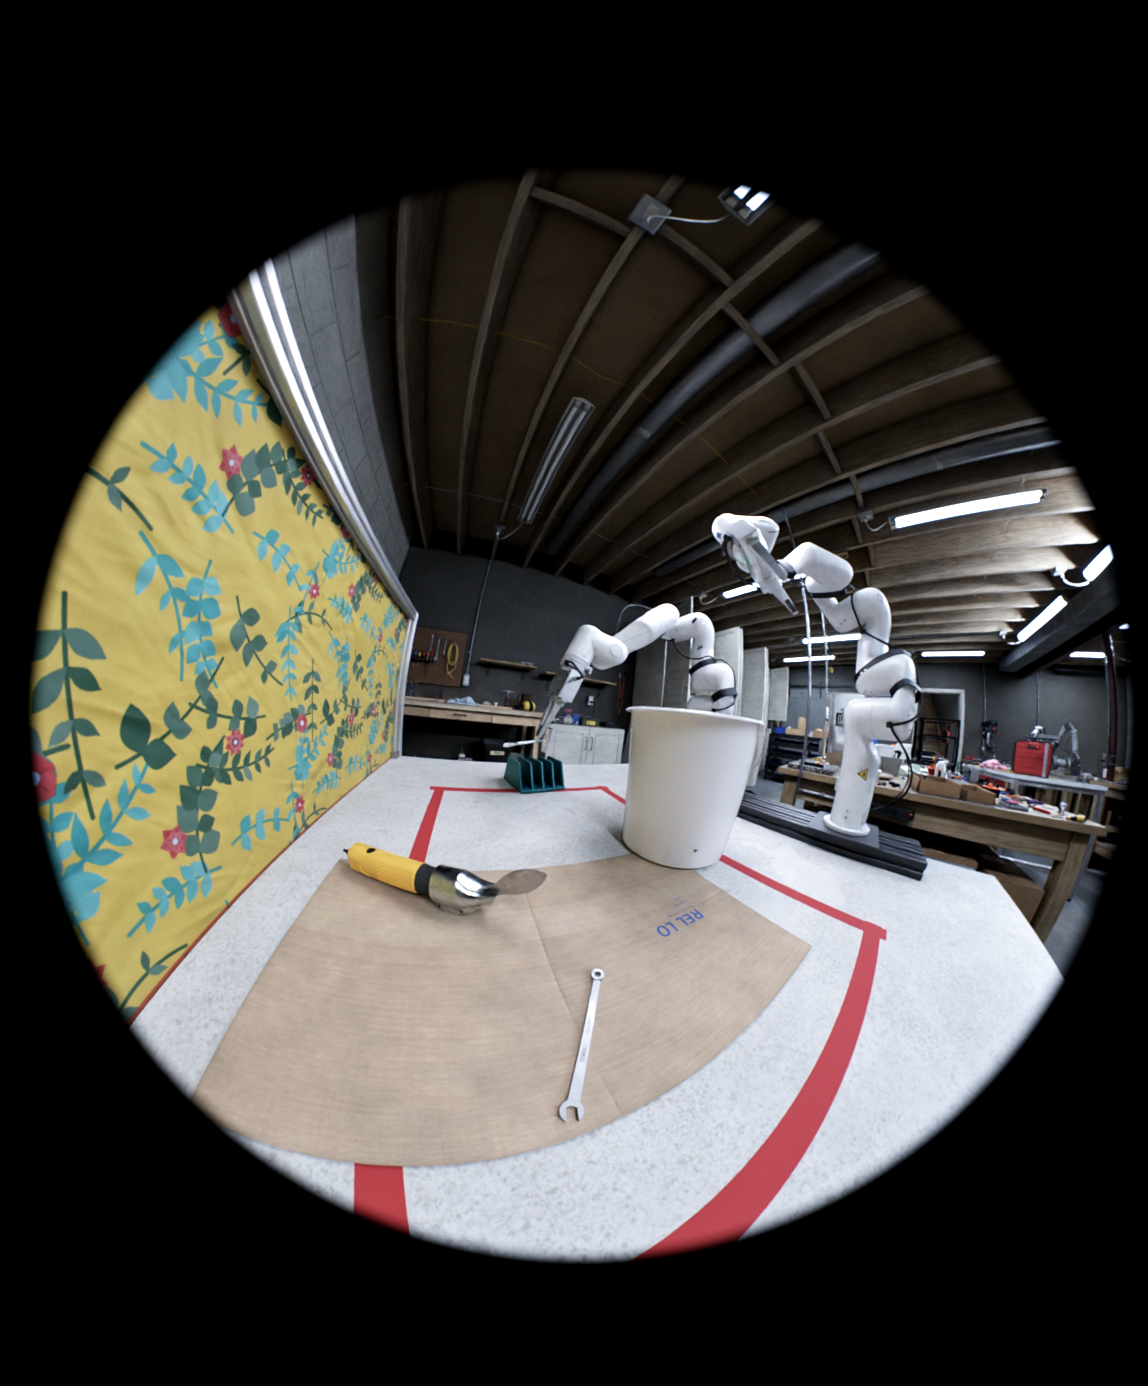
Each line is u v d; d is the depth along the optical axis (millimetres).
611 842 433
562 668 623
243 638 101
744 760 328
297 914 95
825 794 897
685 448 979
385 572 400
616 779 911
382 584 447
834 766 1044
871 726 293
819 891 215
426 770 682
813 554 330
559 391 664
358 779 448
